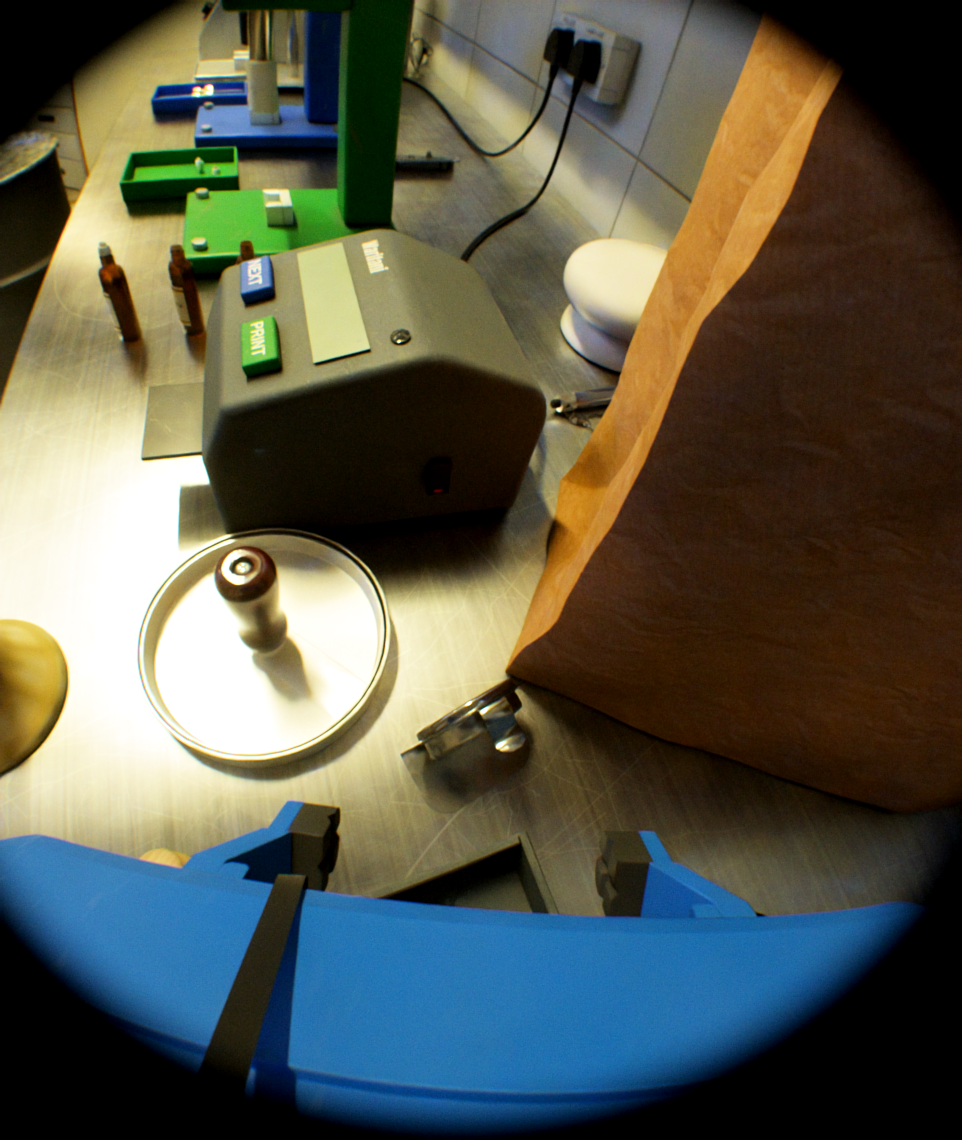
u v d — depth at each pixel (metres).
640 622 0.191
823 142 0.079
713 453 0.136
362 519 0.311
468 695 0.275
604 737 0.273
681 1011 0.068
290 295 0.265
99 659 0.252
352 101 0.417
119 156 0.599
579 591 0.198
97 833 0.208
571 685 0.265
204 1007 0.062
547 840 0.239
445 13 0.954
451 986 0.072
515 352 0.278
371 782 0.242
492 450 0.292
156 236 0.489
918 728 0.196
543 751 0.264
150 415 0.289
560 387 0.441
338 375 0.229
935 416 0.108
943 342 0.095
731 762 0.275
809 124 0.086
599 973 0.076
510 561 0.329
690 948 0.081
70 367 0.366
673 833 0.249
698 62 0.442
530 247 0.587
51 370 0.361
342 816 0.232
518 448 0.296
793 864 0.246
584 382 0.450
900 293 0.092
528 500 0.361
